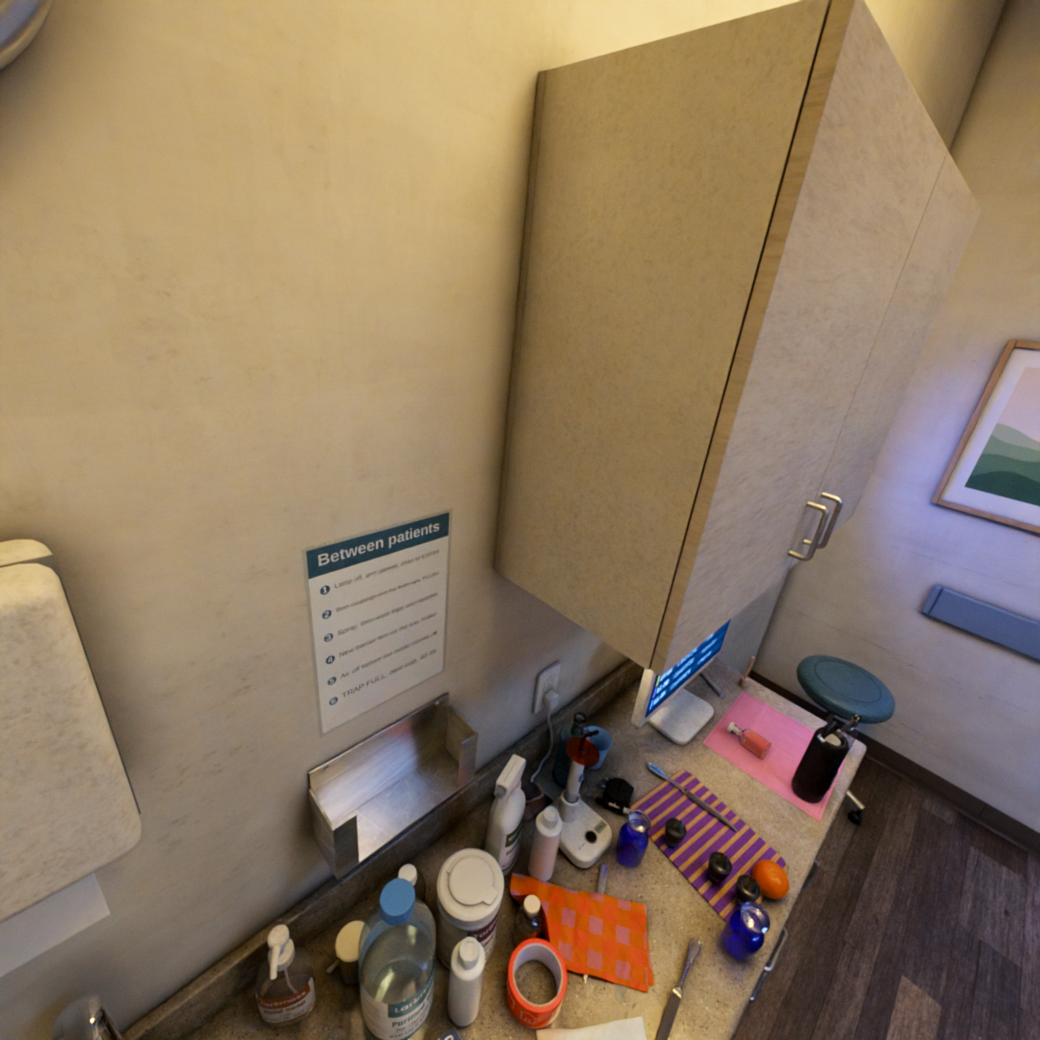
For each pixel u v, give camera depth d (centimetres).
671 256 50.5
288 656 62.4
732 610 76.5
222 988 73.0
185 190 39.5
